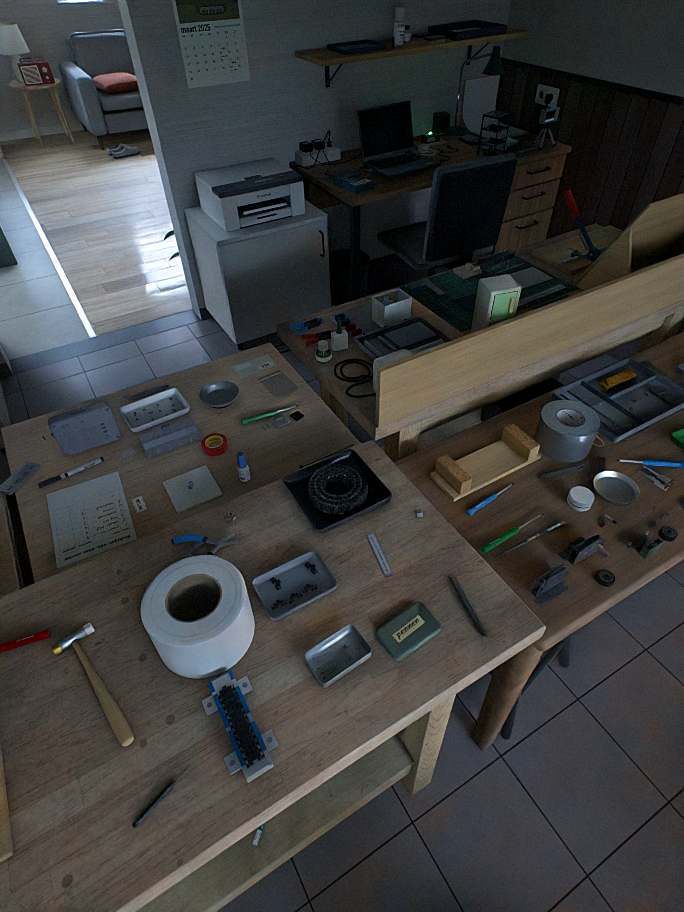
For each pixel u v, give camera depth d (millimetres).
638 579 1074
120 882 672
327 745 775
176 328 3153
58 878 677
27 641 877
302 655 868
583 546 1095
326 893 1335
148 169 5098
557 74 2930
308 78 2730
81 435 1250
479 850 1390
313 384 2762
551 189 3150
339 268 3082
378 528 1044
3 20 5230
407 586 953
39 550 1081
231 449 1277
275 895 1334
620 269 1551
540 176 3047
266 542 1024
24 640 877
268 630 899
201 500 1159
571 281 1699
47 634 882
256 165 2718
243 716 779
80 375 2841
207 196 2608
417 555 999
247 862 1170
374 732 786
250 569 983
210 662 815
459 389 1321
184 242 2893
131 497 1176
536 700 1646
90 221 4257
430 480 1266
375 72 2881
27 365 2909
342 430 1318
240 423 1342
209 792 737
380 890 1338
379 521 1056
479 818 1438
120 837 704
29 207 4459
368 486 1117
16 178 4942
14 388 2769
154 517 1135
